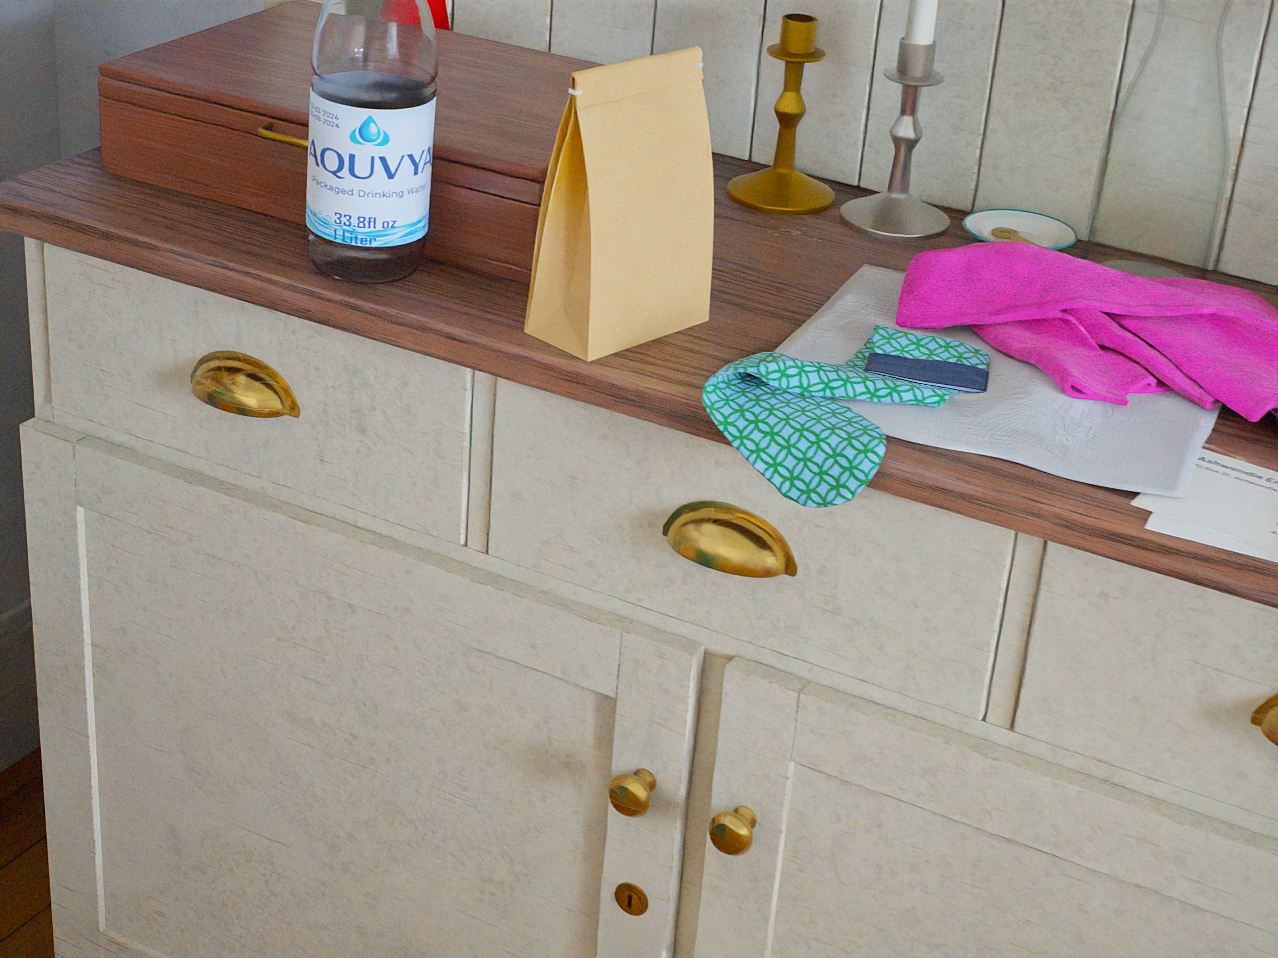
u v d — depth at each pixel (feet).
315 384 5.259
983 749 4.679
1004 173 5.693
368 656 5.480
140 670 5.925
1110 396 4.654
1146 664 4.445
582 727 5.220
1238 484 4.390
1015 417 4.572
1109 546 4.248
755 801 5.012
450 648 5.333
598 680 5.105
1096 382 4.688
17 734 7.965
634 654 5.021
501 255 5.104
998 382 4.735
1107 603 4.435
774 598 4.837
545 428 4.969
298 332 5.223
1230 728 4.407
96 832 6.261
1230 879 4.477
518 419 4.997
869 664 4.779
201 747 5.923
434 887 5.684
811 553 4.743
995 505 4.337
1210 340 4.829
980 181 5.734
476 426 5.082
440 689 5.402
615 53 6.124
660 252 4.773
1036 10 5.485
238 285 5.096
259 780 5.859
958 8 5.583
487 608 5.189
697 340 4.881
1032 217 5.632
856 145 5.870
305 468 5.381
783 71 5.892
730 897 5.161
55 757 6.207
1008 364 4.846
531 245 5.053
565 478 4.995
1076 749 4.603
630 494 4.922
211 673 5.790
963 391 4.710
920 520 4.576
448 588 5.226
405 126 4.844
